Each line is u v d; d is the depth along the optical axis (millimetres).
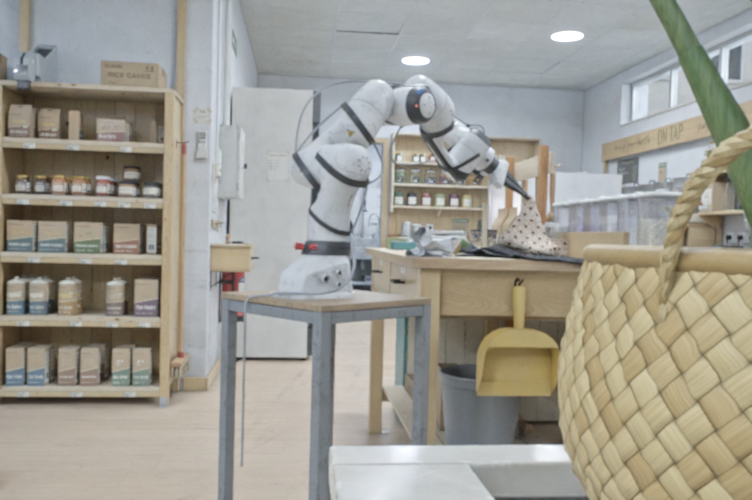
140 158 4095
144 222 4108
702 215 5881
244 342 1750
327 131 1878
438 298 2087
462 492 505
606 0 5562
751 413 267
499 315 2129
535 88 8839
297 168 1868
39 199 3727
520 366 2136
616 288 348
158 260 3802
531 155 8843
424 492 503
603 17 5983
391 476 534
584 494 584
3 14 4034
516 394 2137
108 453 2999
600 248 376
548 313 2145
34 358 3768
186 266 4187
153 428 3393
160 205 3795
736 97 5802
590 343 362
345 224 1831
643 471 312
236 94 5152
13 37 4044
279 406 3887
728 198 5713
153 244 3900
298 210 5226
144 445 3123
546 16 5996
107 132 3778
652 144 7011
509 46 6958
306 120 5212
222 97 4736
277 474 2794
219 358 4853
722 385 277
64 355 3786
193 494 2559
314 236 1819
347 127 1866
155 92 3783
